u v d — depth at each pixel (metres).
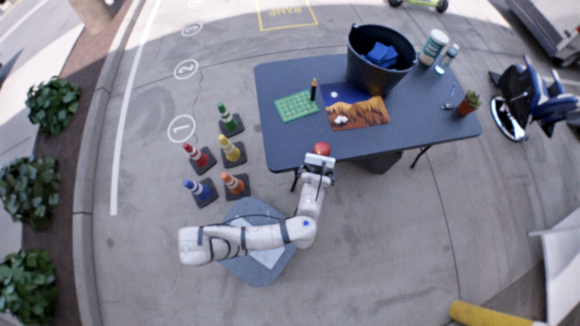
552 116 1.179
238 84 1.946
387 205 1.575
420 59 1.090
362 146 0.930
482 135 1.756
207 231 0.541
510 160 1.666
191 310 1.342
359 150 0.924
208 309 1.350
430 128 0.957
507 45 2.302
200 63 2.060
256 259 1.188
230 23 2.266
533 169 1.625
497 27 2.460
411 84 1.041
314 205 0.644
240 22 2.263
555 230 1.068
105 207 1.590
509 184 1.586
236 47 2.115
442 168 1.657
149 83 2.017
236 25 2.246
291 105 0.997
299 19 2.253
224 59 2.062
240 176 1.650
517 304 1.199
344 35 2.154
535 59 2.270
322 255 1.475
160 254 1.475
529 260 1.324
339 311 1.341
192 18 2.356
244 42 2.137
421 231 1.501
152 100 1.933
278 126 0.966
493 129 1.780
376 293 1.372
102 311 1.281
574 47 1.545
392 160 1.255
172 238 1.517
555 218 1.424
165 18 2.415
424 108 0.993
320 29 2.187
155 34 2.302
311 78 1.050
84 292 1.206
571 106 0.899
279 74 1.061
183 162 1.712
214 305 1.361
